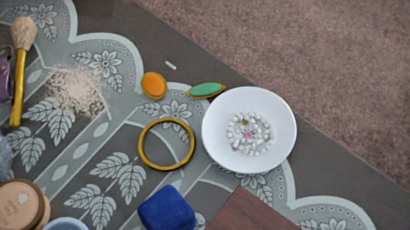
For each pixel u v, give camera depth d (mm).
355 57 1696
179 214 720
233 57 1712
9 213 740
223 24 1757
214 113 801
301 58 1702
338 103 1641
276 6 1775
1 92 810
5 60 850
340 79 1670
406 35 1718
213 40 1737
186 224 720
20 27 849
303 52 1709
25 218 737
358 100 1642
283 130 792
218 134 800
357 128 1610
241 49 1721
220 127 804
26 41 850
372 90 1653
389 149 1582
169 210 723
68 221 720
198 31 1751
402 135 1596
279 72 1687
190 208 724
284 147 778
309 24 1745
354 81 1666
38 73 854
